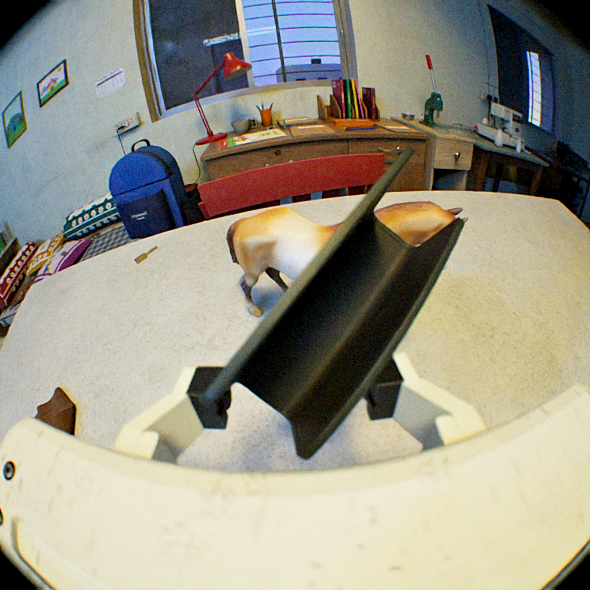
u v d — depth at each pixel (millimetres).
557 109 914
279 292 322
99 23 379
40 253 1104
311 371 114
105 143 1073
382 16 720
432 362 234
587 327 204
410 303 81
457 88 1059
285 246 191
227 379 58
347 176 555
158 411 66
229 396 92
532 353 212
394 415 80
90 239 1238
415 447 181
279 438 204
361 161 540
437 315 272
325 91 1134
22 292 999
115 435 204
